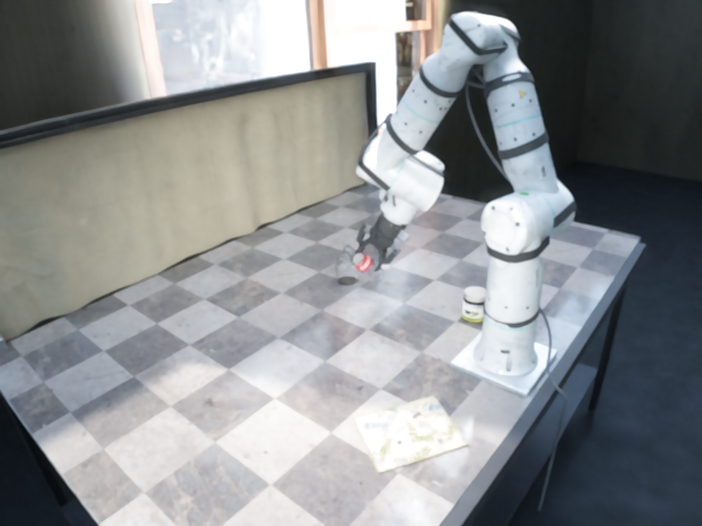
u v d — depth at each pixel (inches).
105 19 62.67
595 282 61.38
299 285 64.89
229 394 46.61
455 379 46.88
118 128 60.69
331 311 58.87
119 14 63.86
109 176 61.28
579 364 86.49
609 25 200.34
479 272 65.44
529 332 44.73
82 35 61.08
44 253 57.26
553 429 73.39
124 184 63.18
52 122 52.40
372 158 48.19
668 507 68.88
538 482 75.70
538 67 171.72
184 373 49.70
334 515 34.44
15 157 52.08
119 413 44.69
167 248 71.02
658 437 81.32
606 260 66.46
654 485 72.72
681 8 179.82
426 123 44.40
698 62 183.27
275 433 41.90
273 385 47.52
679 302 118.60
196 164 70.88
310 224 83.34
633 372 97.03
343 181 97.01
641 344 104.93
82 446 41.03
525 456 69.25
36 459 60.22
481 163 156.12
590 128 222.56
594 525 67.86
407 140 45.70
